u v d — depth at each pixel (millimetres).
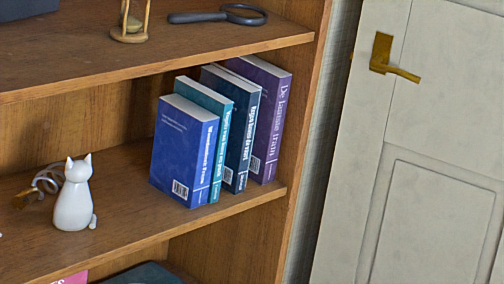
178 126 1683
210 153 1690
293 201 1865
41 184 1676
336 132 2475
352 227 2366
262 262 1923
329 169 2508
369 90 2263
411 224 2321
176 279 1992
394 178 2305
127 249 1564
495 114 2182
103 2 1668
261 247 1918
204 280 2029
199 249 2023
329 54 2338
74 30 1525
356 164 2320
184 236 2044
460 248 2296
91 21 1575
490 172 2219
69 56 1428
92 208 1585
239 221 1942
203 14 1671
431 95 2218
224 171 1781
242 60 1810
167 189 1725
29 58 1393
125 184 1734
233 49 1599
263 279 1928
